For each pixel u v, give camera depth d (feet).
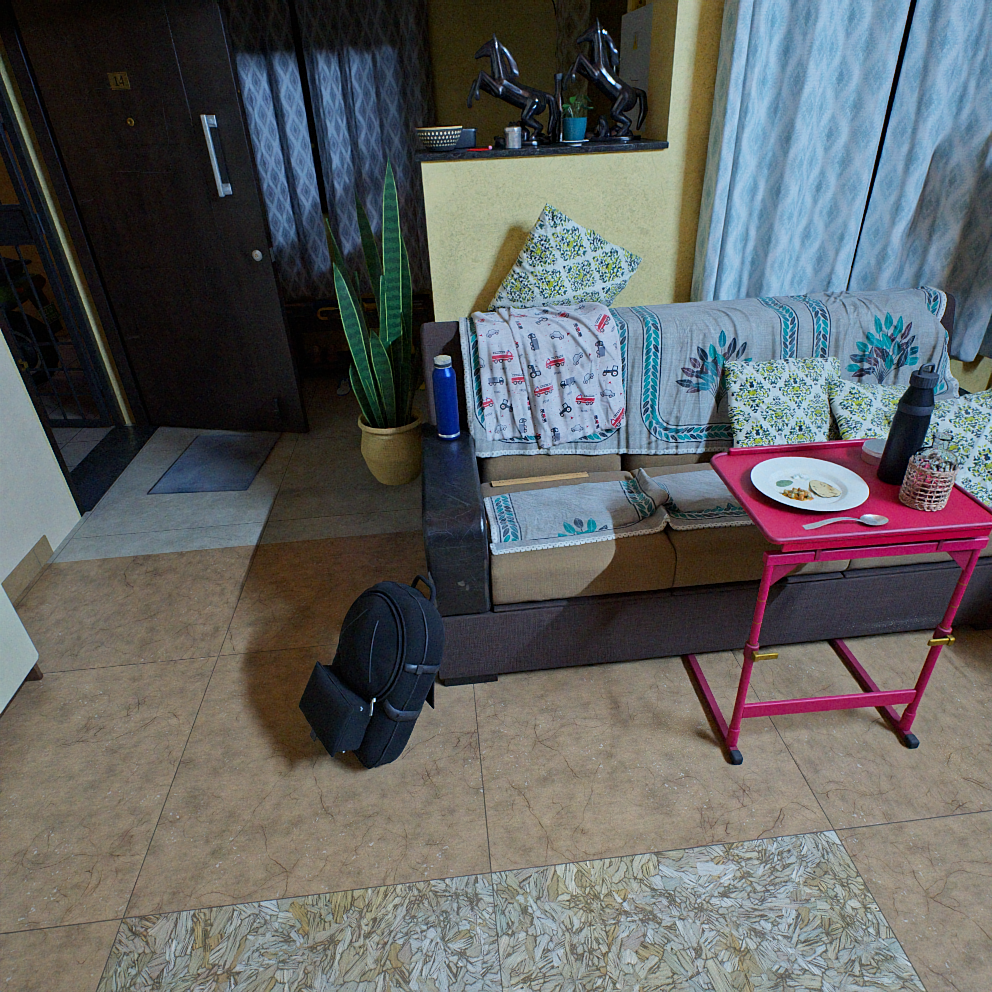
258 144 11.819
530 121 7.125
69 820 5.372
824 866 4.809
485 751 5.781
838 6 6.333
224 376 11.231
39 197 10.226
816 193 7.217
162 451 11.258
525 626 6.076
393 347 7.499
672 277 7.704
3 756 5.943
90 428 12.220
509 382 6.754
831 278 7.486
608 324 6.714
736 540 5.915
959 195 7.187
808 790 5.335
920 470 4.618
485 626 6.027
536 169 6.980
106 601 7.802
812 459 5.308
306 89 11.979
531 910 4.630
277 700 6.380
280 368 10.930
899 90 6.800
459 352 6.931
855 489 4.916
